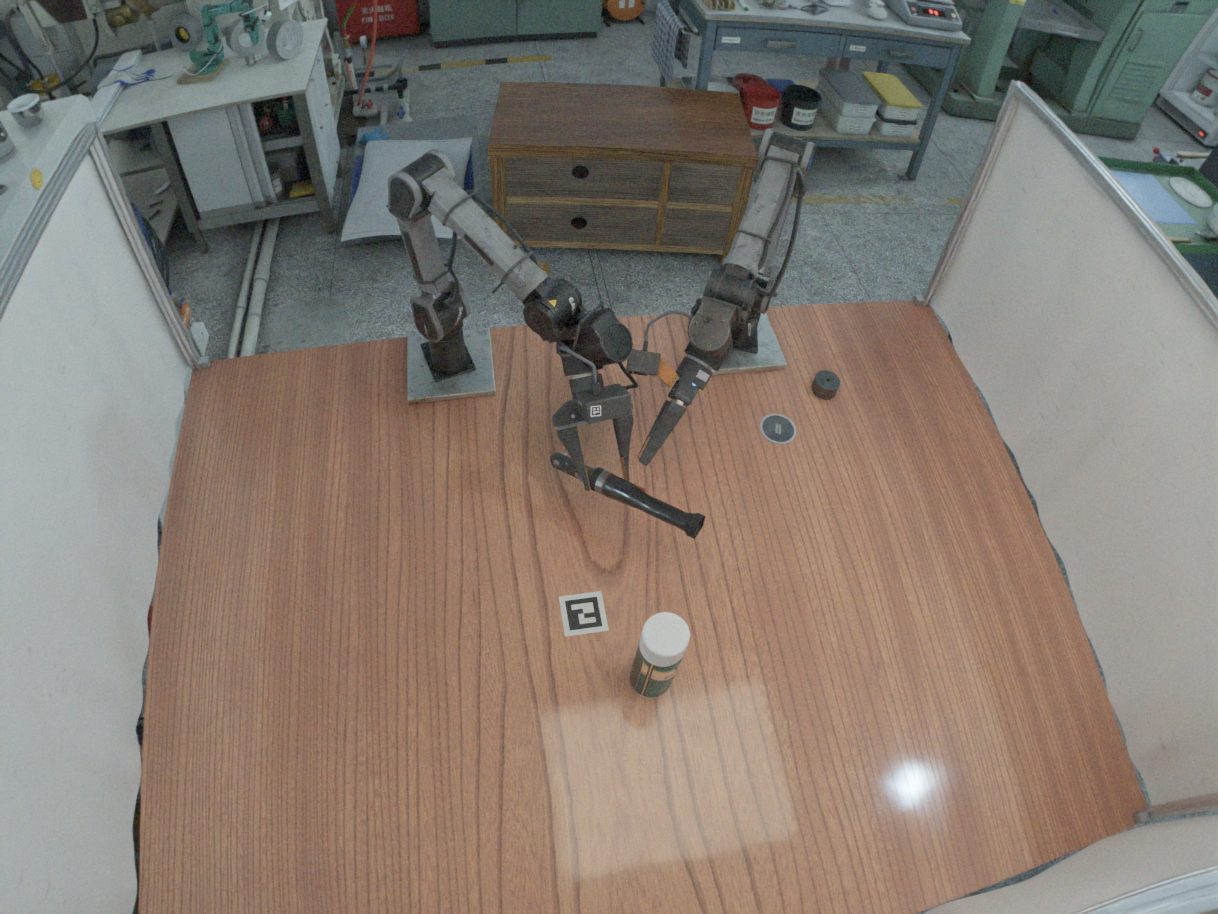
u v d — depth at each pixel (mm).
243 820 920
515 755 1008
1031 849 911
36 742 704
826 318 1526
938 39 2581
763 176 1115
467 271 2723
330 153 2752
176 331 1298
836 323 1519
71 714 797
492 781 984
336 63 2985
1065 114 3710
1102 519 1089
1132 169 2087
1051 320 1173
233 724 1002
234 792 942
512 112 2486
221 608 1108
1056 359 1172
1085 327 1084
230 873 872
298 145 2786
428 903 878
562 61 3738
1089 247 1039
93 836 781
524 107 2509
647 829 952
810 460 1316
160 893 839
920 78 3872
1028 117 1123
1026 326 1254
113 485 1030
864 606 1155
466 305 1293
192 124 2292
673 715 1049
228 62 2341
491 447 1308
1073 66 3582
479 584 1159
